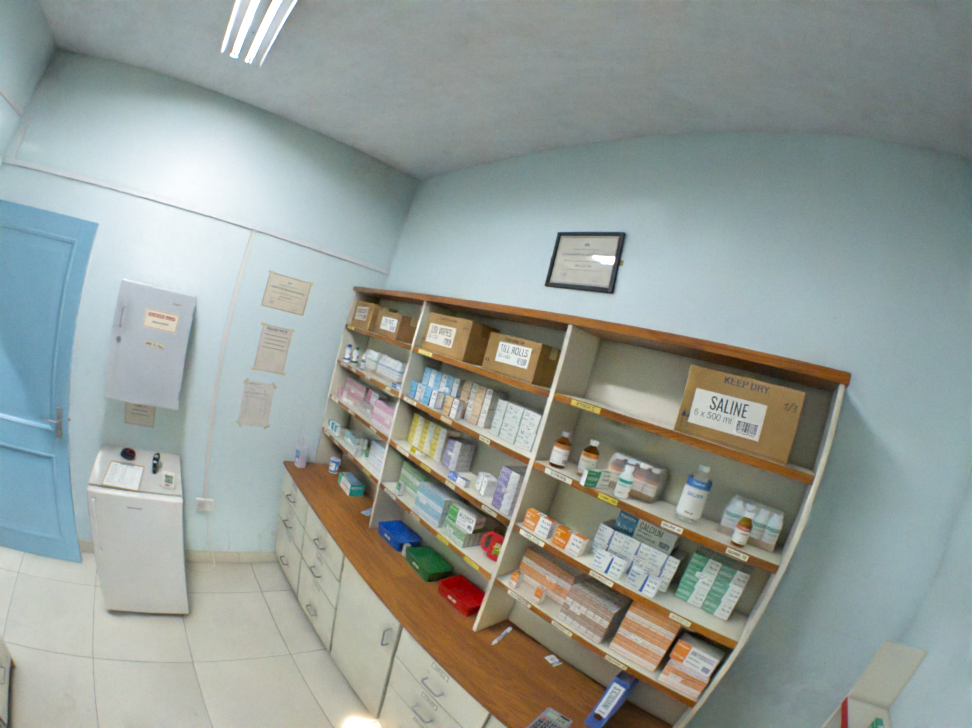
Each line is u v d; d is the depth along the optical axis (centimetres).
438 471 167.0
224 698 114.1
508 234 193.2
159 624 135.2
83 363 142.8
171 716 85.3
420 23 105.4
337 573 171.3
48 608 85.4
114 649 98.4
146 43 98.7
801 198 95.6
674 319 127.0
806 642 70.0
